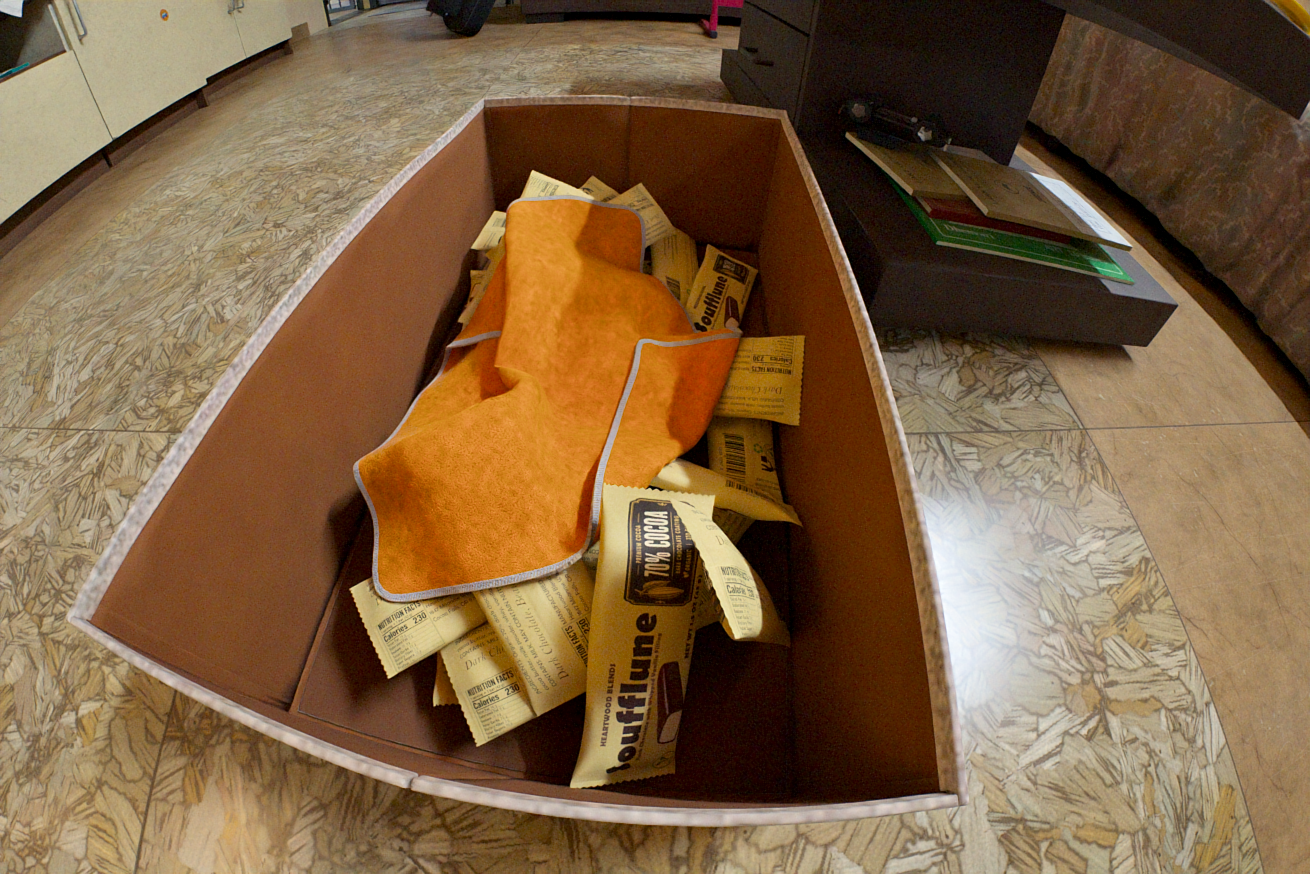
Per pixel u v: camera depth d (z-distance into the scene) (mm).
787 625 311
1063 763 233
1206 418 439
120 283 580
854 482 235
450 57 1380
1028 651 287
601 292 392
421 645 241
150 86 1039
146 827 188
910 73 544
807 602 280
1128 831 193
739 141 488
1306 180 421
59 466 360
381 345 359
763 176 514
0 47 640
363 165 785
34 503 328
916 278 429
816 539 282
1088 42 831
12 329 519
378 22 2334
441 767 183
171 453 176
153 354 471
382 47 1655
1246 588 292
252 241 628
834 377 280
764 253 534
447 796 110
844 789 179
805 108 595
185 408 418
